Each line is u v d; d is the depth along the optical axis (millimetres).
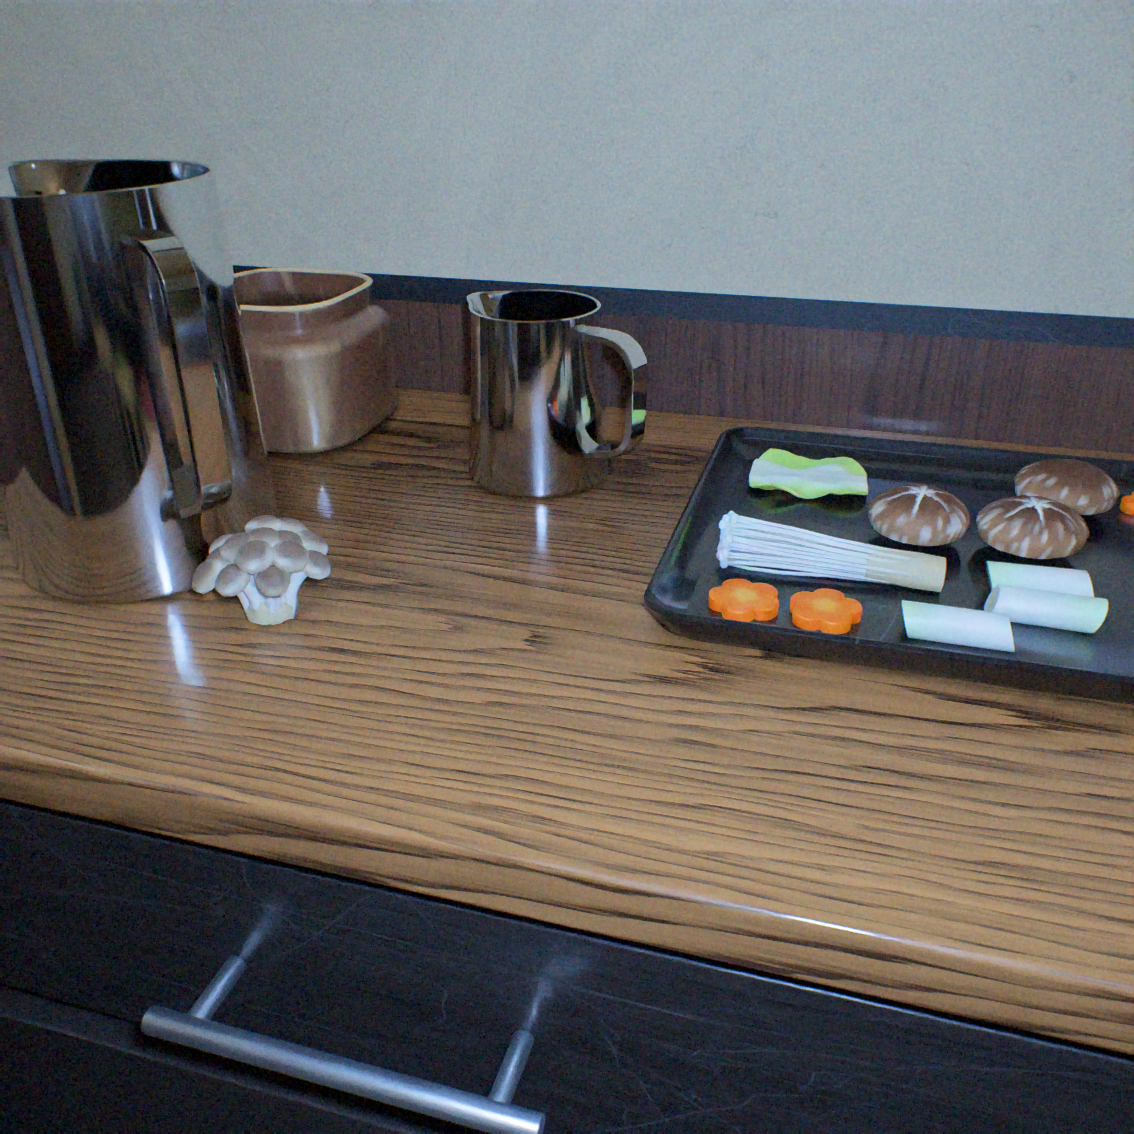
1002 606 497
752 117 682
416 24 718
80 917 504
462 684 471
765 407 768
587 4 681
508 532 608
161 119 805
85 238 461
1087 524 595
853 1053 393
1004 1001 337
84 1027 561
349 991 467
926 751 425
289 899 450
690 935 365
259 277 774
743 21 659
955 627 478
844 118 667
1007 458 657
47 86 820
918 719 444
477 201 761
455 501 648
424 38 720
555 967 420
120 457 504
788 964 357
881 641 462
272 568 492
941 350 714
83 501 511
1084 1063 362
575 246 755
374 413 743
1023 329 693
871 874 365
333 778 414
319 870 441
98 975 522
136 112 808
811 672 476
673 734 437
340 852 399
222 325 524
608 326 775
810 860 371
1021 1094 377
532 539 600
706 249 729
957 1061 379
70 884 493
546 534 605
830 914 349
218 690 469
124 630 516
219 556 501
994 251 676
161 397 503
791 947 354
